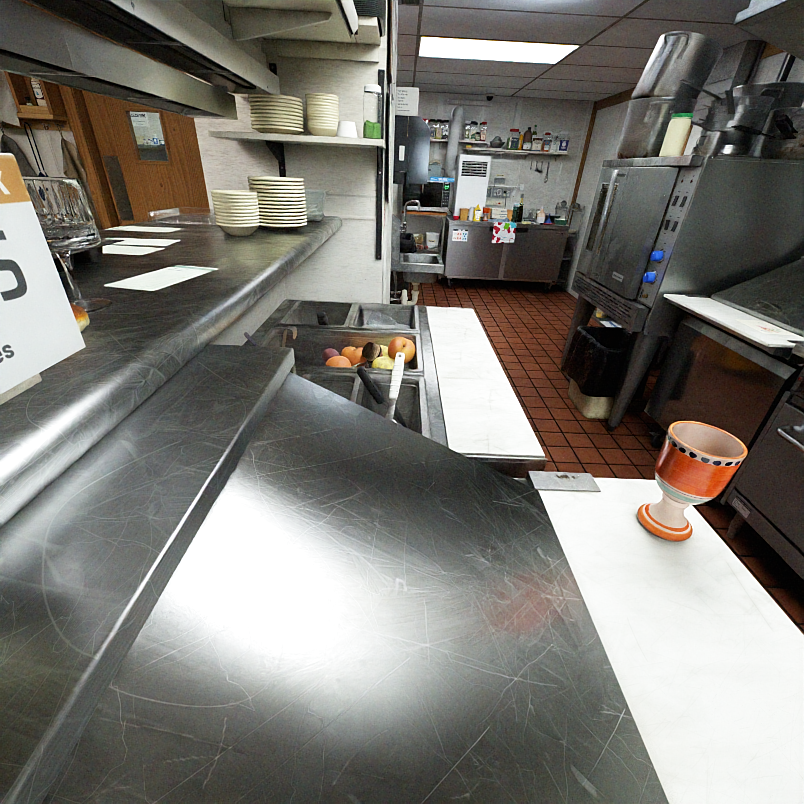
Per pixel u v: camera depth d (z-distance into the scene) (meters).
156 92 0.882
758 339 1.524
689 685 0.428
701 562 0.569
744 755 0.378
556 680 0.372
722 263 2.025
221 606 0.274
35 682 0.189
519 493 0.617
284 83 1.460
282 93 1.475
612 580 0.537
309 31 1.290
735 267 2.035
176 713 0.220
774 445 1.548
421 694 0.298
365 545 0.381
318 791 0.225
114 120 2.614
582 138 5.219
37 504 0.284
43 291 0.159
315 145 1.555
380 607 0.337
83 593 0.228
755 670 0.445
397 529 0.420
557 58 3.342
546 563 0.510
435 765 0.266
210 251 0.901
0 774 0.161
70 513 0.279
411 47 3.229
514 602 0.425
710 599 0.519
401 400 1.155
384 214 1.750
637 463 2.286
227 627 0.266
